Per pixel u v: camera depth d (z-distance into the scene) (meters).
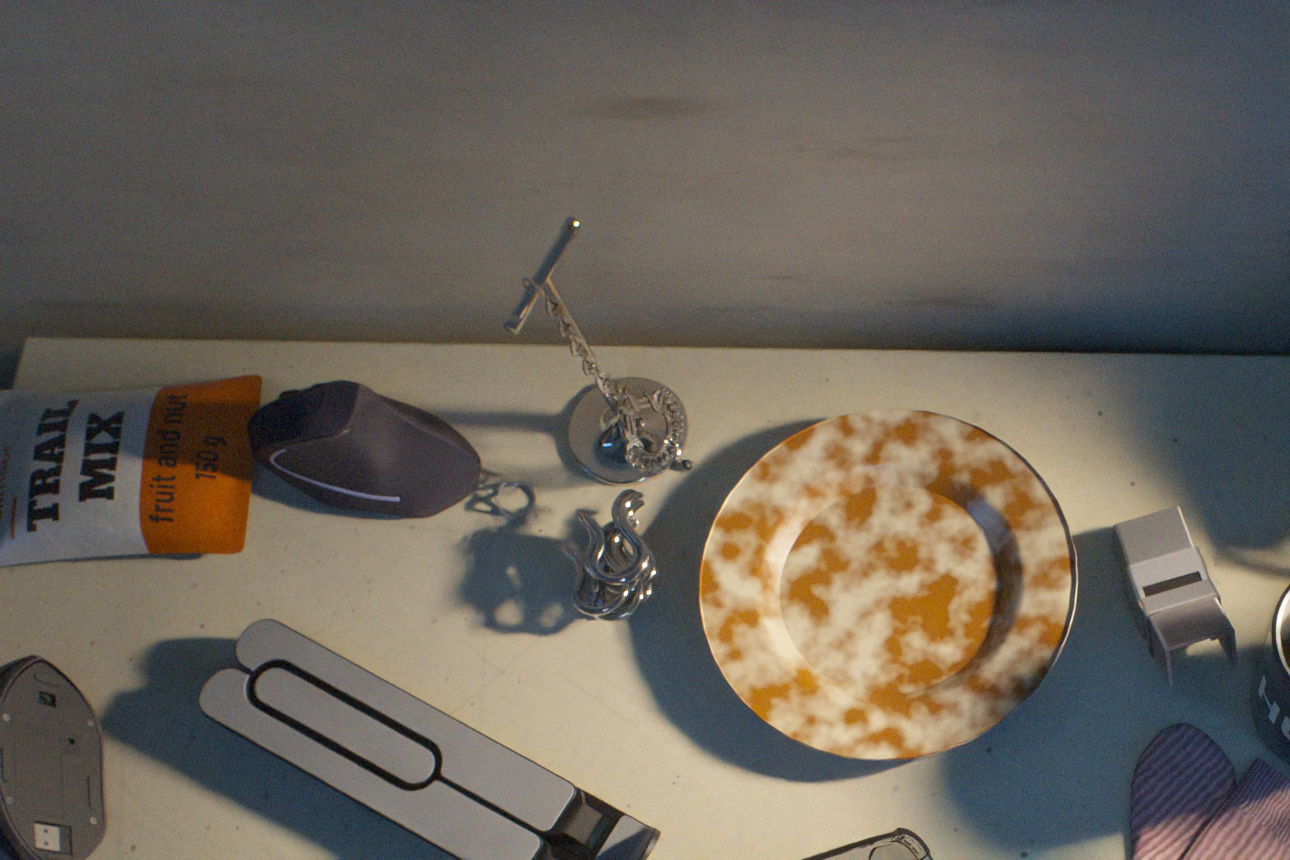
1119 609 0.760
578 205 0.728
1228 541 0.771
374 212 0.737
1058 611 0.741
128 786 0.735
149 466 0.763
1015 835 0.724
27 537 0.758
